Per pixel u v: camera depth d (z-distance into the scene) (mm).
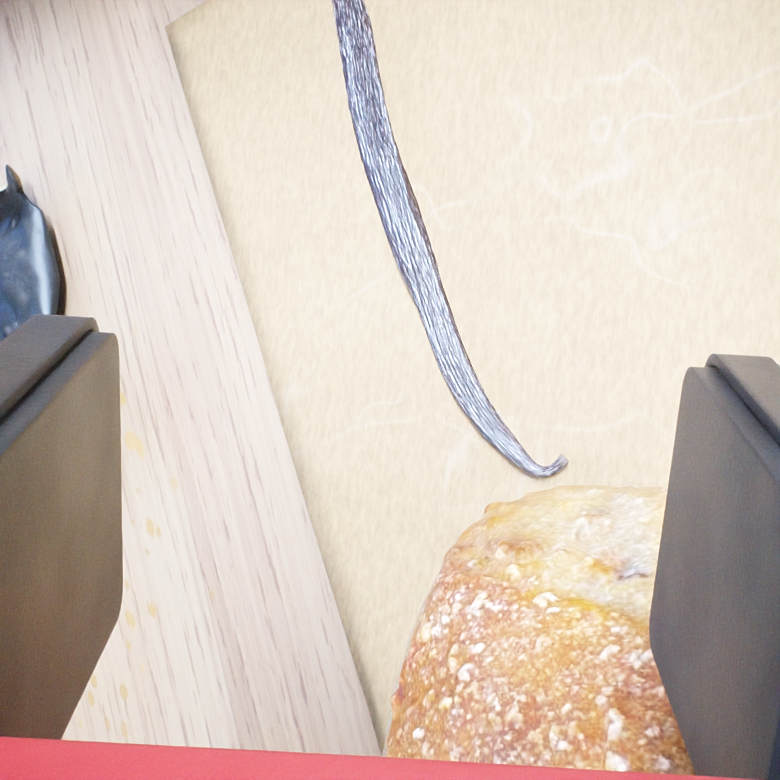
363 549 303
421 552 295
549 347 278
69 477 96
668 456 265
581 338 274
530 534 222
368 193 300
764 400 95
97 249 344
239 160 319
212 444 326
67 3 348
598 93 270
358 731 306
